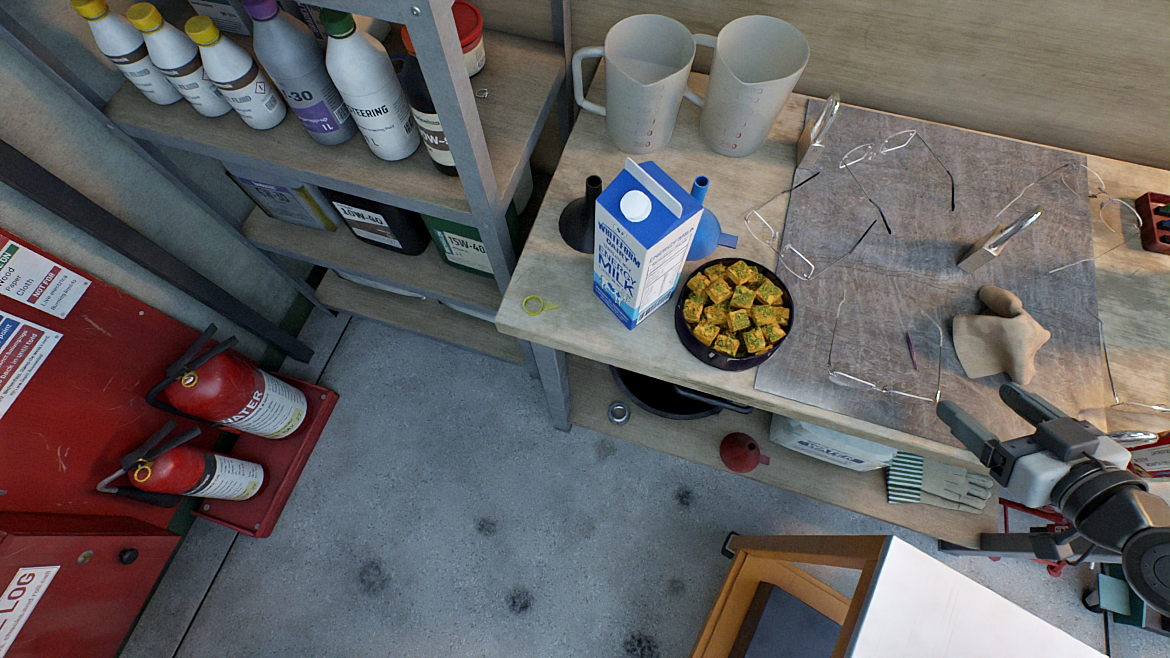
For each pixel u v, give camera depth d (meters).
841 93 0.881
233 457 1.374
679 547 1.445
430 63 0.549
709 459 1.381
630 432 1.413
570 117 1.096
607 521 1.475
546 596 1.405
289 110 0.913
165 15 1.048
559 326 0.742
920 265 0.762
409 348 1.694
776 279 0.712
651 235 0.527
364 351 1.694
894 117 0.871
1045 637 0.609
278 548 1.468
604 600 1.399
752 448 1.307
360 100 0.739
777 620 1.094
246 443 1.541
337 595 1.418
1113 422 0.671
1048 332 0.666
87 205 0.927
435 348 1.692
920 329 0.723
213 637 1.386
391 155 0.847
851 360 0.708
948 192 0.810
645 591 1.405
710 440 1.400
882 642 0.611
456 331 1.584
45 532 0.952
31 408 0.993
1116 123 0.785
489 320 1.584
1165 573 0.415
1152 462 0.607
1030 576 1.397
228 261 1.368
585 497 1.502
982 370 0.695
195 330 1.306
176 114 0.916
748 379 0.705
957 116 0.853
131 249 1.024
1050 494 0.509
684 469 1.526
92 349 1.073
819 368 0.705
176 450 1.170
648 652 1.350
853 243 0.779
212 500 1.480
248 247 1.335
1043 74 0.755
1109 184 0.813
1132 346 0.710
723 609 1.192
